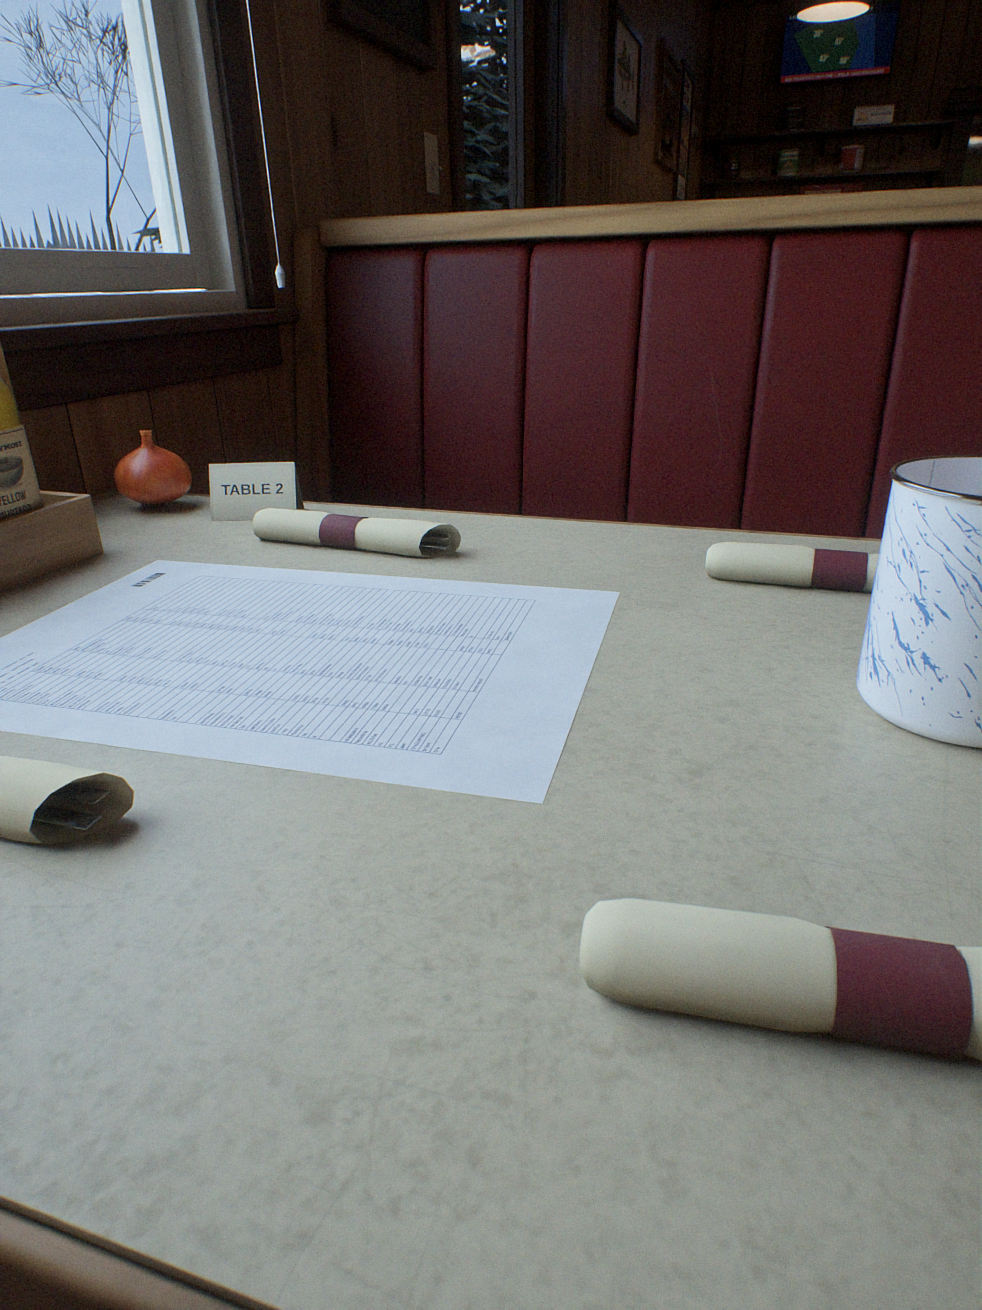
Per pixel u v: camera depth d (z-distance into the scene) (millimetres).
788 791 395
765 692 489
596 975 276
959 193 1079
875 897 327
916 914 318
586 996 285
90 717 479
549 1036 271
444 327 1357
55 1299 212
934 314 1135
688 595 640
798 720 458
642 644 557
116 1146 239
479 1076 258
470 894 334
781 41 5872
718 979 264
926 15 5568
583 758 427
